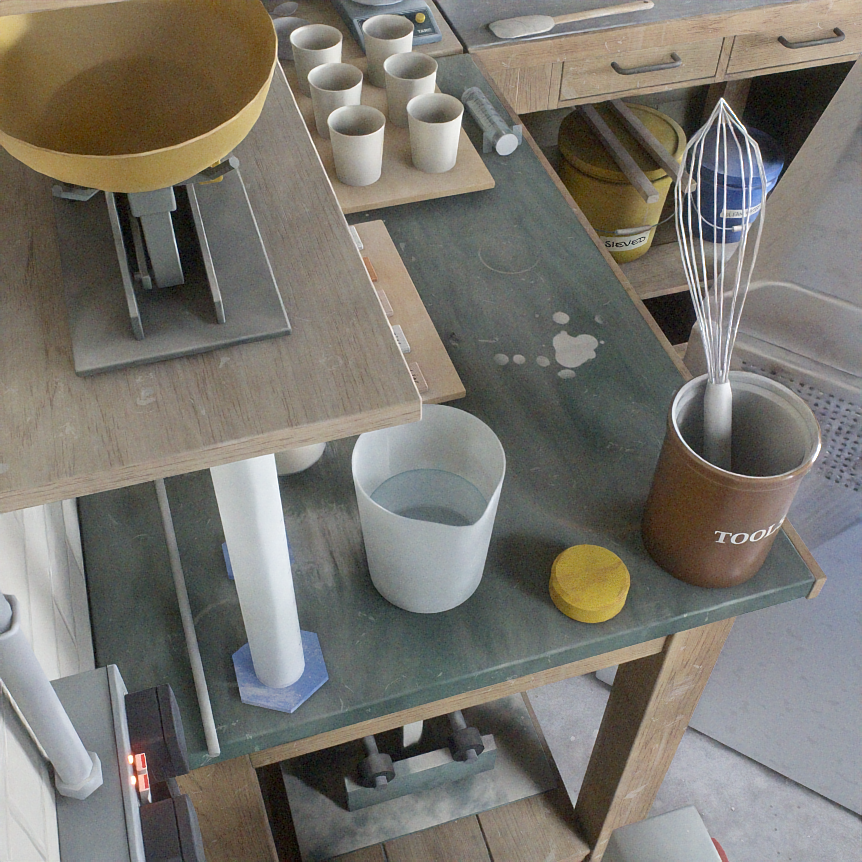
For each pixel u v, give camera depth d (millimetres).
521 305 1197
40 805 574
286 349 614
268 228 690
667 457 884
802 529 1329
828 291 1111
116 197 673
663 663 1077
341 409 583
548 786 1515
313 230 689
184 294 627
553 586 917
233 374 600
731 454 970
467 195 1335
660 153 2133
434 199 1328
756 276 1158
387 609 926
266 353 612
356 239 1220
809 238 1172
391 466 1035
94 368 586
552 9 1668
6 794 508
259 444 574
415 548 836
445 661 893
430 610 918
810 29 1807
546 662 909
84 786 605
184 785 947
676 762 1777
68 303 620
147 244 581
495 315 1185
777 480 824
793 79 2455
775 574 957
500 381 1116
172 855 609
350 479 1023
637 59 1743
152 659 890
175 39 570
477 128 1438
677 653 1067
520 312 1189
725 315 1192
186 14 569
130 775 626
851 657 1441
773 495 845
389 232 1282
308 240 682
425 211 1311
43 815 576
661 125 2243
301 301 642
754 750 1720
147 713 667
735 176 2230
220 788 974
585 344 1155
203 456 567
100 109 552
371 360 609
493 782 1518
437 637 908
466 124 1444
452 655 897
